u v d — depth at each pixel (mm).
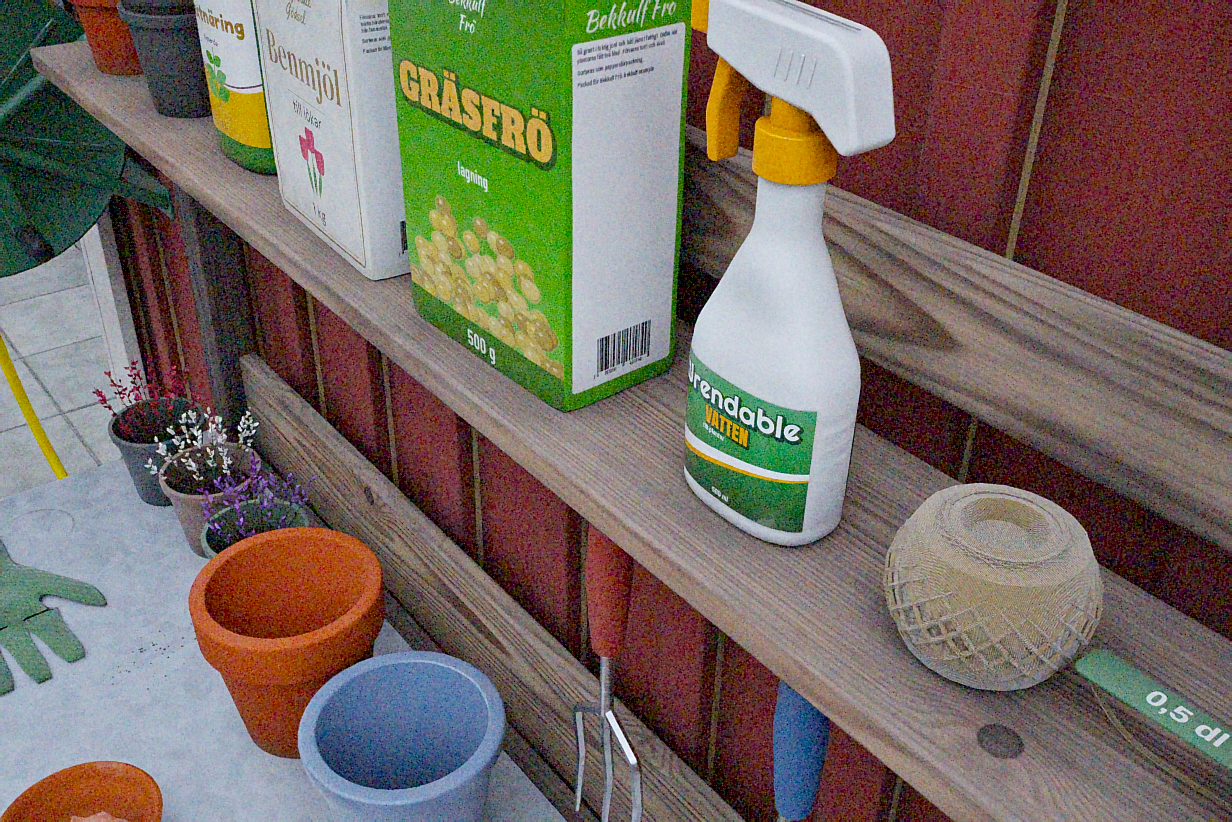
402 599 1201
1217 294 502
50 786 961
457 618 1102
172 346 1783
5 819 928
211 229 1291
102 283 1866
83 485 1365
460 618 1096
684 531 551
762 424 512
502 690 1071
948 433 614
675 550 539
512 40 556
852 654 486
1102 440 492
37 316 3543
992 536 470
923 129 594
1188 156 493
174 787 1012
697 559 534
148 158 967
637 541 555
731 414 525
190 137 966
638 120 576
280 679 956
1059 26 517
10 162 1426
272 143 885
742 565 531
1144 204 515
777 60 456
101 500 1342
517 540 1100
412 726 970
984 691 470
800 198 478
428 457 1201
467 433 1087
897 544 478
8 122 1407
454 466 1105
